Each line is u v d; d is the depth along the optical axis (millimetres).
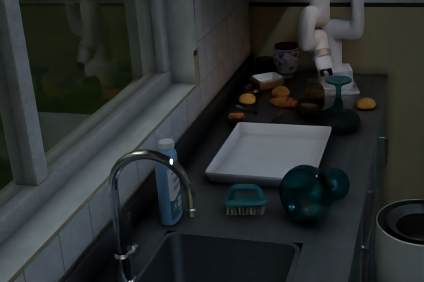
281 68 3024
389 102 3087
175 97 2318
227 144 2356
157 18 2323
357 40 3020
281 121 2595
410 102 3059
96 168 1830
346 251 1746
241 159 2292
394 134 3138
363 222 2717
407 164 3176
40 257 1471
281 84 2953
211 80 2602
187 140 2322
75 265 1620
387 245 1704
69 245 1593
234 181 2128
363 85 2916
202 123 2473
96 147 1908
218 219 1939
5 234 1503
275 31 3112
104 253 1742
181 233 1880
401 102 3071
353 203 1975
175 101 2281
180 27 2371
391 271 1716
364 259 2780
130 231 1700
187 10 2340
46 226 1557
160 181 1869
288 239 1817
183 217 1962
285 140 2416
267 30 3120
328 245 1779
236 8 2894
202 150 2391
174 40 2396
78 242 1636
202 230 1889
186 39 2382
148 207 2014
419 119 3077
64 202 1661
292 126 2450
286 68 3015
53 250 1523
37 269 1462
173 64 2433
